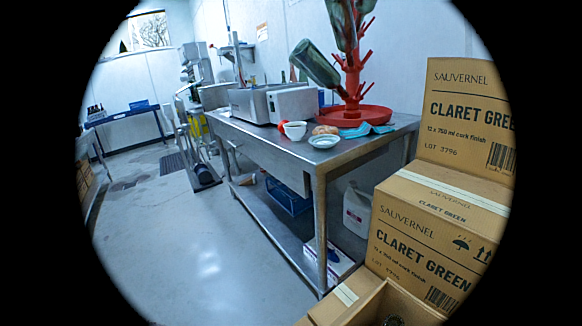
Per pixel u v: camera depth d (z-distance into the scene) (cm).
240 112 101.2
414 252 45.2
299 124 67.6
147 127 386.5
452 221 35.7
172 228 150.7
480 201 39.3
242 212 164.1
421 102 83.2
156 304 91.3
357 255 93.3
